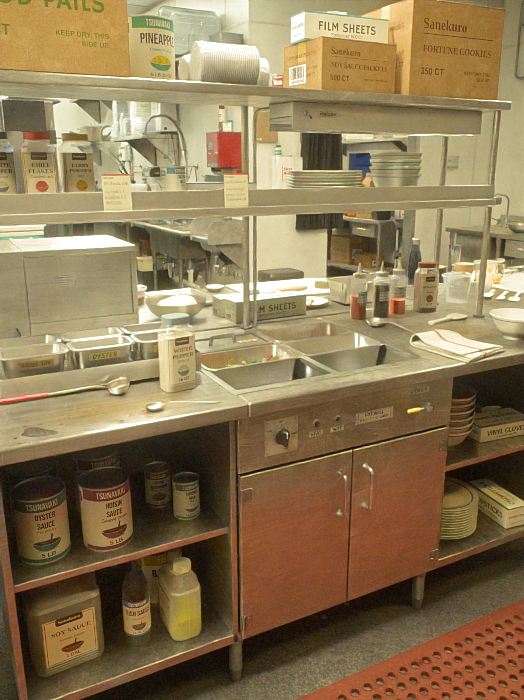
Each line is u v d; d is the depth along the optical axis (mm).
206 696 1854
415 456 1976
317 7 5361
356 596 2006
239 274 5883
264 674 1935
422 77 2147
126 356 1762
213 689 1879
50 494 1574
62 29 1596
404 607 2228
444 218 6566
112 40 1656
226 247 5588
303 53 2066
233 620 1817
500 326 2210
